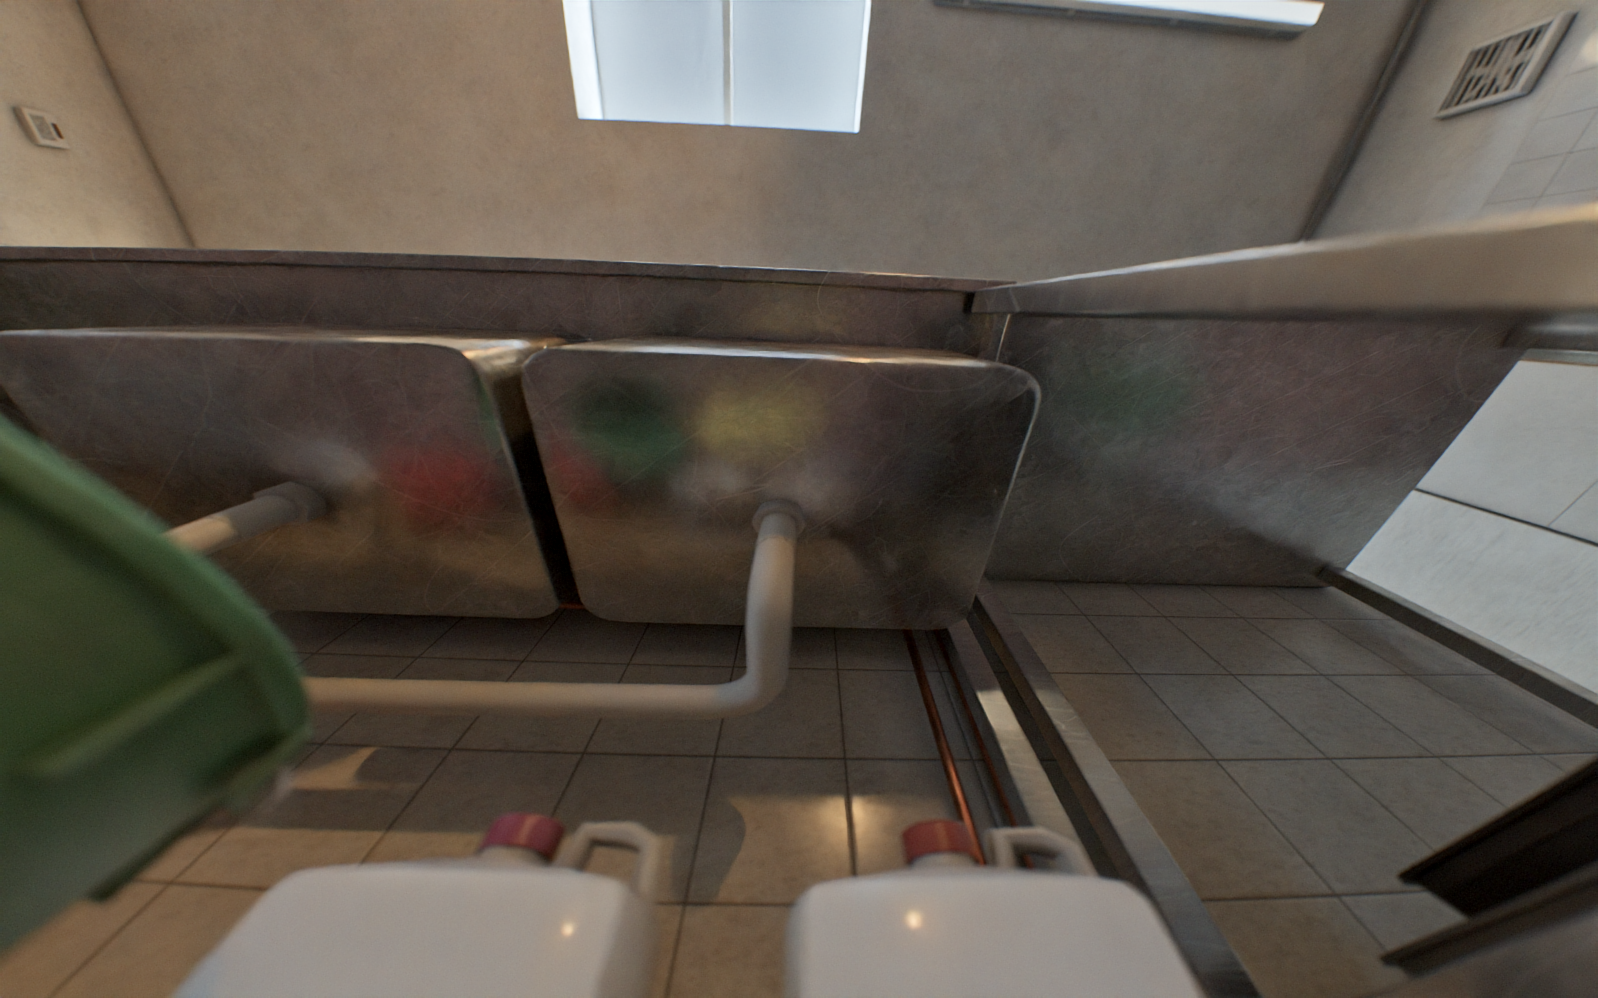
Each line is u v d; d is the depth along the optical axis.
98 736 0.114
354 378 0.437
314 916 0.194
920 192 2.064
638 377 0.441
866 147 1.973
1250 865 0.429
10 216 1.571
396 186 2.018
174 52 1.746
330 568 0.562
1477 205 1.584
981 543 0.551
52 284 0.617
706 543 0.547
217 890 0.368
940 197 2.075
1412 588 1.575
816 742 0.543
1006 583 0.898
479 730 0.534
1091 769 0.459
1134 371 0.686
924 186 2.052
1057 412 0.719
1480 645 0.674
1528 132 1.454
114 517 0.123
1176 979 0.191
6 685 0.103
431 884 0.208
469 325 0.660
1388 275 0.173
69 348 0.416
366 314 0.649
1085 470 0.775
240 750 0.158
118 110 1.814
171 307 0.638
